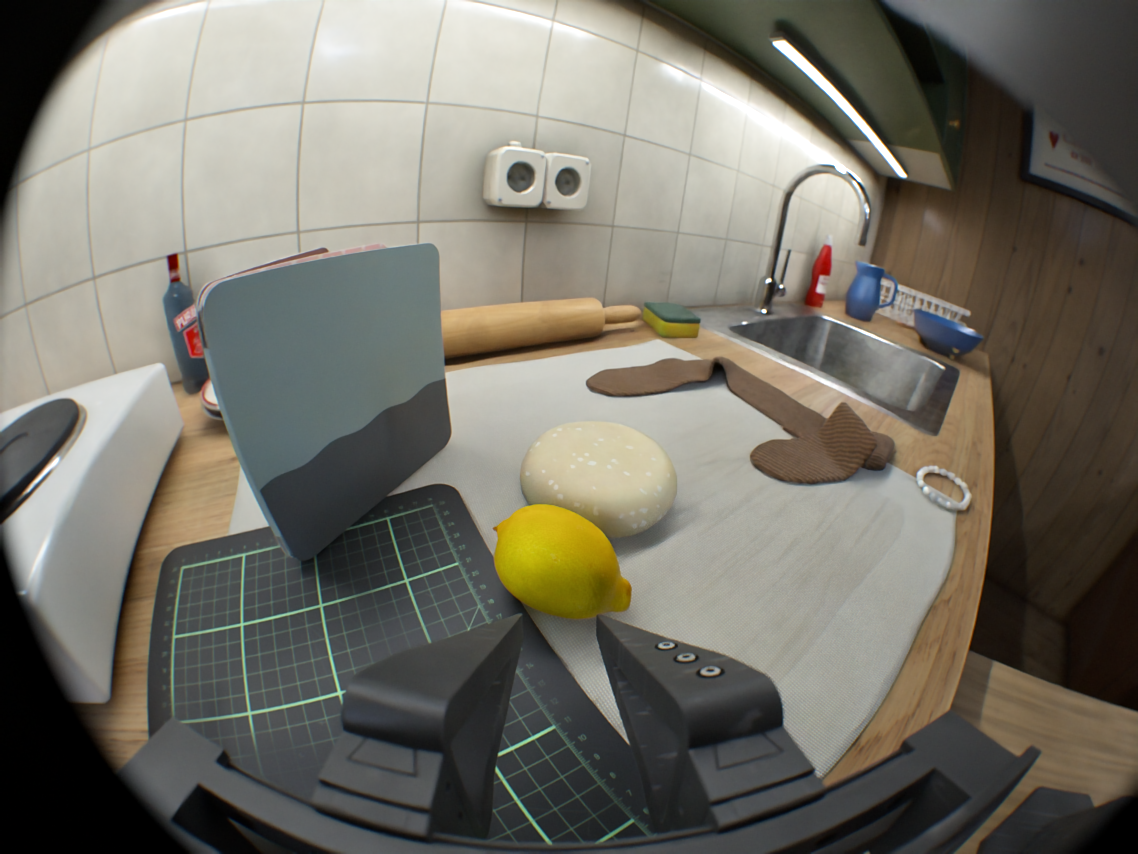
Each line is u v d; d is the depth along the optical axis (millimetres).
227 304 93
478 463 259
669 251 680
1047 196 775
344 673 102
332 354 154
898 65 406
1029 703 143
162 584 81
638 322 633
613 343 524
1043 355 922
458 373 380
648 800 56
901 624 161
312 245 320
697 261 738
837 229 1100
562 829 69
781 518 246
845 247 1193
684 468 289
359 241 357
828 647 153
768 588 191
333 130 279
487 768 54
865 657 144
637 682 72
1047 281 861
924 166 882
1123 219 525
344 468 170
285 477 131
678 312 602
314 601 126
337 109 270
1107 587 570
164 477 141
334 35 220
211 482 162
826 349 958
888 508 261
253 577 120
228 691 64
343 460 169
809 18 369
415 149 353
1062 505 863
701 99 570
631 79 477
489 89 370
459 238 439
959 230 1110
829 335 947
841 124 808
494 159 390
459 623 144
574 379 406
